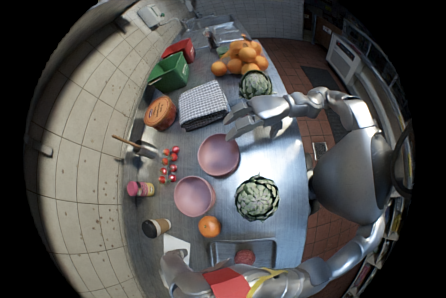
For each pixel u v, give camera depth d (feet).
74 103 0.551
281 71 4.655
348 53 1.577
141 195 1.228
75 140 0.659
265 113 0.771
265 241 0.977
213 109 1.249
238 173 1.232
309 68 4.253
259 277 0.243
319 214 2.995
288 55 4.809
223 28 2.248
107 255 0.713
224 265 0.462
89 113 0.824
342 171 0.553
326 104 0.886
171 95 1.802
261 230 1.031
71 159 0.603
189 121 1.317
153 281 1.114
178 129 1.566
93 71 0.675
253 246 0.994
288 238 0.926
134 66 1.423
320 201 0.965
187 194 1.280
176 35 2.531
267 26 4.615
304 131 3.819
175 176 1.364
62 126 0.438
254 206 0.730
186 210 1.172
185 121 1.289
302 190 1.012
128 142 1.171
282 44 5.166
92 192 0.857
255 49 1.113
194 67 1.865
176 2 1.754
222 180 1.258
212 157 1.309
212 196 1.081
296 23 3.449
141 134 1.746
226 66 1.453
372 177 0.278
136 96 1.634
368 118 0.320
